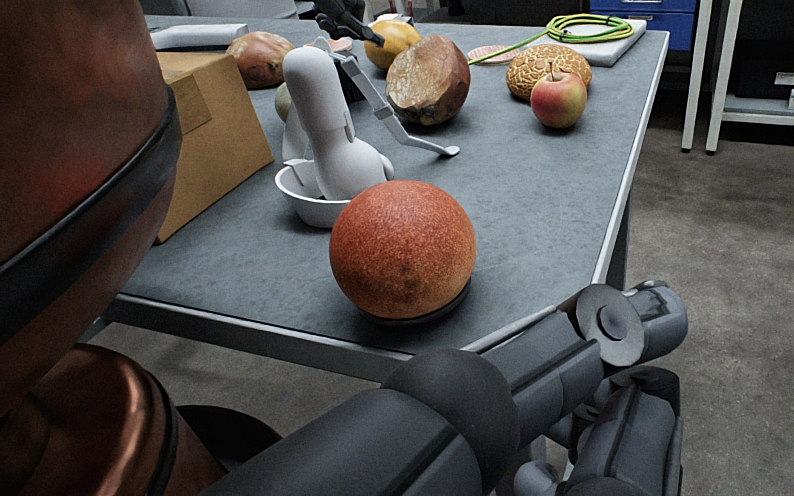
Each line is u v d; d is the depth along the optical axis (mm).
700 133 2282
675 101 2600
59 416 283
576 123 560
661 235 1668
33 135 147
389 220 278
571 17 825
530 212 418
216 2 2342
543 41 761
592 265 359
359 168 401
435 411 53
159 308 346
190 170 420
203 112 426
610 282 1115
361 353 308
